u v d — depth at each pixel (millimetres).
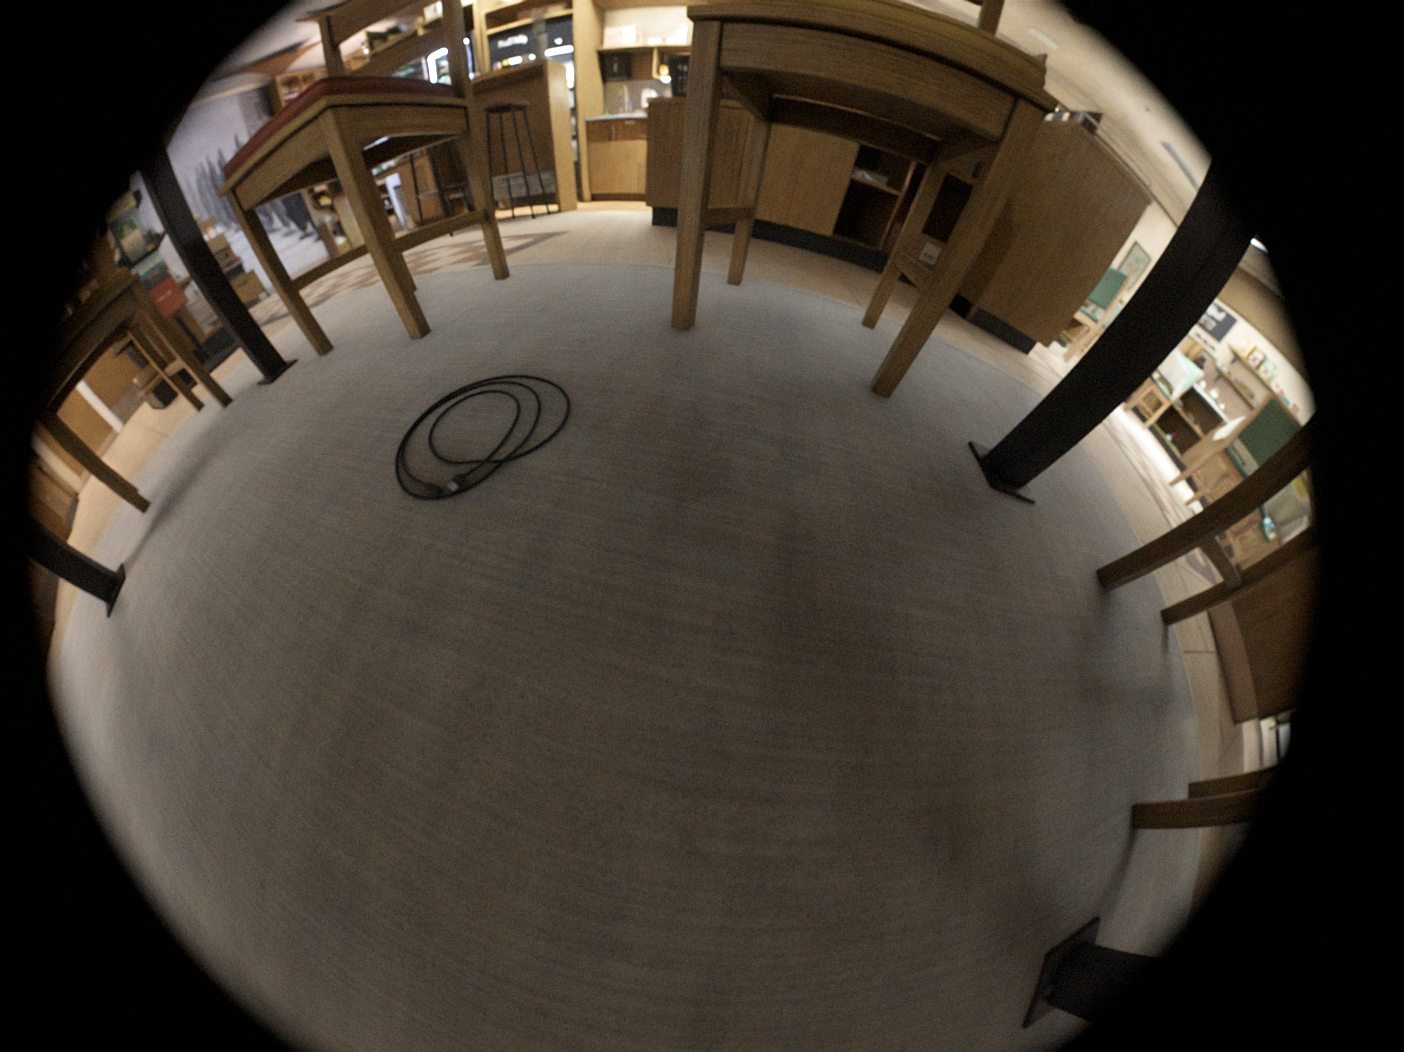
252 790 89
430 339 444
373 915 75
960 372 548
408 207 2258
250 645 151
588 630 207
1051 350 1504
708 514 268
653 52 1277
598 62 1319
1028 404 550
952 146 203
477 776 147
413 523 240
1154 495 511
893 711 184
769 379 397
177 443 294
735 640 211
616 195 2431
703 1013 71
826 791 156
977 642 213
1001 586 246
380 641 182
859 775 161
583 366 386
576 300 532
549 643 200
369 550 221
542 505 261
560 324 463
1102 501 375
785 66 133
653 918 111
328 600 191
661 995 79
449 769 146
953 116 109
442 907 94
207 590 160
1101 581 254
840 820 145
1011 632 218
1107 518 346
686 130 220
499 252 573
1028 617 227
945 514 293
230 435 304
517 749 160
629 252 822
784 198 988
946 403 440
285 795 100
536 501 262
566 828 138
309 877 72
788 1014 66
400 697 164
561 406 336
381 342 453
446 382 361
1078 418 212
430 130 244
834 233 1130
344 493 251
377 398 344
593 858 129
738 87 205
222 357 587
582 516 258
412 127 212
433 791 136
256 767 101
